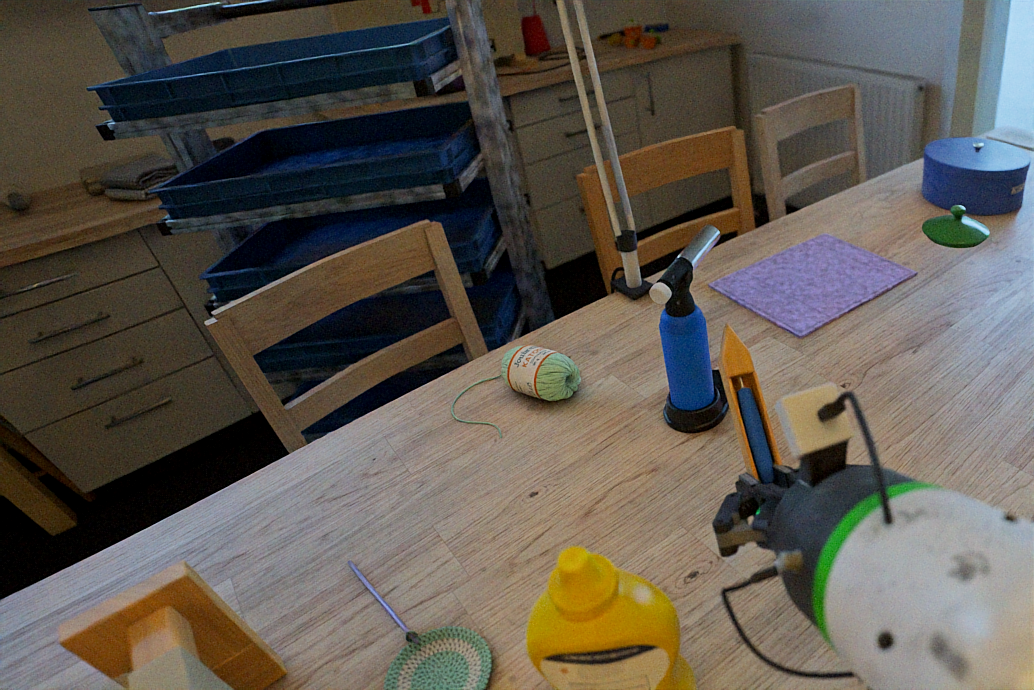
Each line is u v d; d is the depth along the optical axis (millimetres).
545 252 2404
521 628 521
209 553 572
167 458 1687
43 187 1562
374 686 473
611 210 873
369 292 961
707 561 578
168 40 1634
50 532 1492
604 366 815
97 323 1401
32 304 1295
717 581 561
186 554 570
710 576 566
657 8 2824
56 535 1503
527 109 2105
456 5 1056
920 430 712
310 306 892
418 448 697
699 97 2614
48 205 1450
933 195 1196
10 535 1502
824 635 315
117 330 1437
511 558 579
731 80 2694
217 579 548
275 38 1829
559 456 687
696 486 651
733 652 507
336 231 1427
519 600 543
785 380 786
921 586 246
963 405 744
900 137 2247
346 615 524
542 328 889
